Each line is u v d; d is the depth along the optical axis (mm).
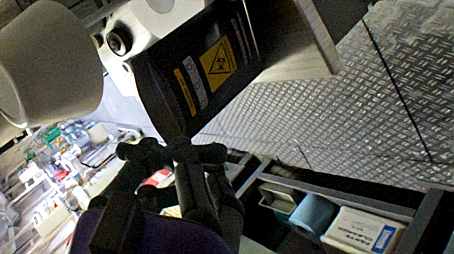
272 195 1638
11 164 6693
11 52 314
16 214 4484
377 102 1079
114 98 3320
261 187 1595
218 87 355
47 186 5066
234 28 367
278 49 378
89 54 336
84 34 335
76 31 334
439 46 855
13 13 1027
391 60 970
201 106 344
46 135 6143
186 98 328
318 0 348
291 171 1654
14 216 4441
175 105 320
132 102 2960
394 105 1039
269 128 1604
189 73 327
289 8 337
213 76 347
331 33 351
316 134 1376
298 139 1482
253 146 1802
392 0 882
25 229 3193
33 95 316
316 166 1485
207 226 126
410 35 894
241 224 165
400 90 998
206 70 339
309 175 1559
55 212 2794
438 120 958
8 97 349
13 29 338
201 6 424
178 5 460
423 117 987
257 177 1643
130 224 113
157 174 2445
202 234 119
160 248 117
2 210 3902
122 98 3121
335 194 1279
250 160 1832
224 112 1845
